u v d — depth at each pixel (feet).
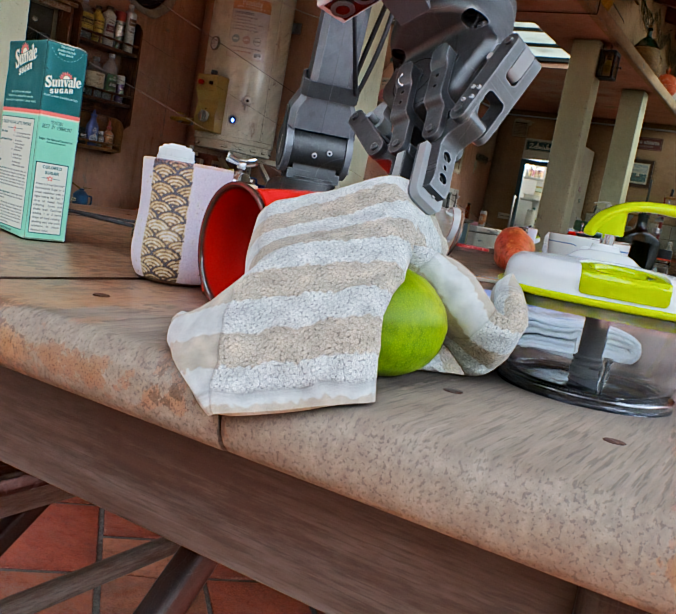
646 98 23.462
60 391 1.748
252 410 1.132
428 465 1.040
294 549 1.458
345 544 1.405
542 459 1.038
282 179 3.235
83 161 14.628
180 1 15.789
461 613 1.301
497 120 1.503
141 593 5.644
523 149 31.007
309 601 1.445
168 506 1.604
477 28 1.597
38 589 4.542
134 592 5.641
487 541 1.009
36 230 2.426
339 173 3.231
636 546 0.912
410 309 1.268
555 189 18.889
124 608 5.416
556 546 0.956
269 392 1.138
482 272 4.828
